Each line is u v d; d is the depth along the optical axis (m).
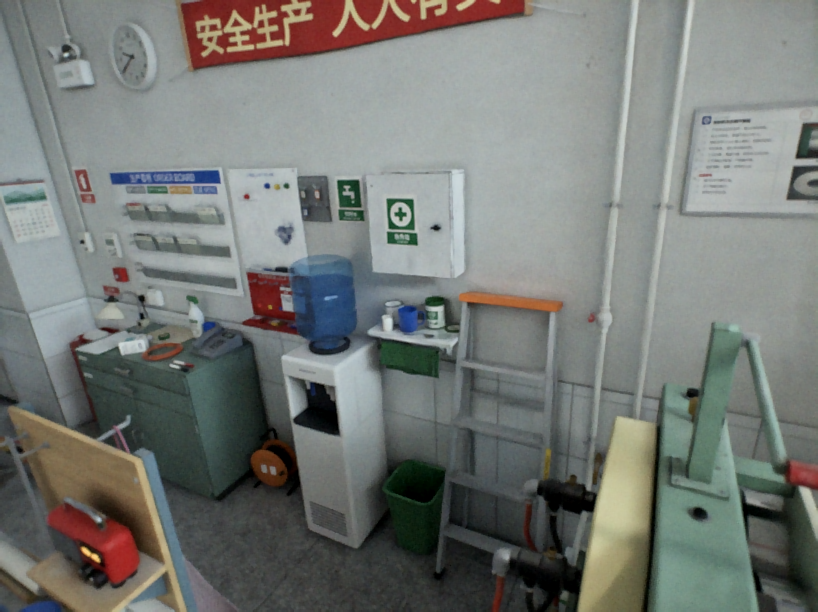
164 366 2.408
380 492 2.357
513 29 1.541
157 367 2.401
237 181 2.304
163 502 0.811
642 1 1.362
